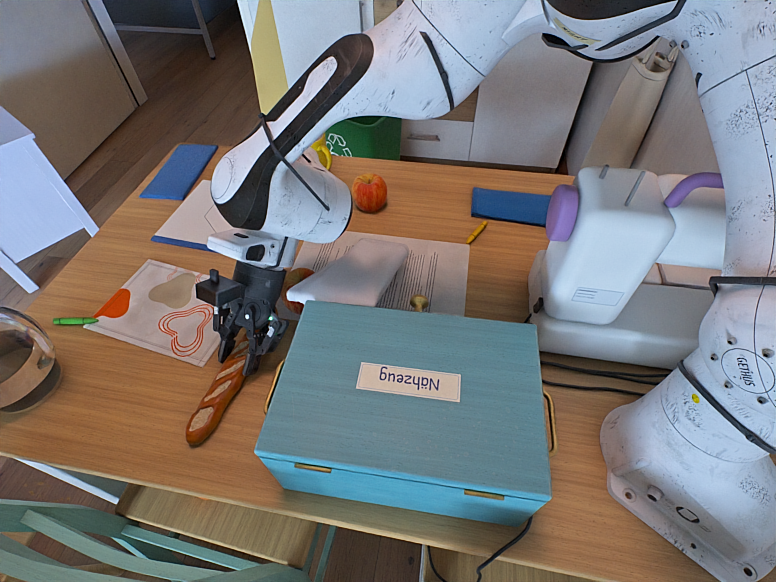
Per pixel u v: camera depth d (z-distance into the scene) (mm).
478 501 453
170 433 604
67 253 1923
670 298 633
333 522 530
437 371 496
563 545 504
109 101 2554
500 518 495
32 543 1176
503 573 731
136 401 638
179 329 718
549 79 1818
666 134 1157
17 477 1292
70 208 1732
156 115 2736
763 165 294
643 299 633
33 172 1574
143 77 3107
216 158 1057
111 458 583
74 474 815
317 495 547
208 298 554
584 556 497
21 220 1621
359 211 911
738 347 283
